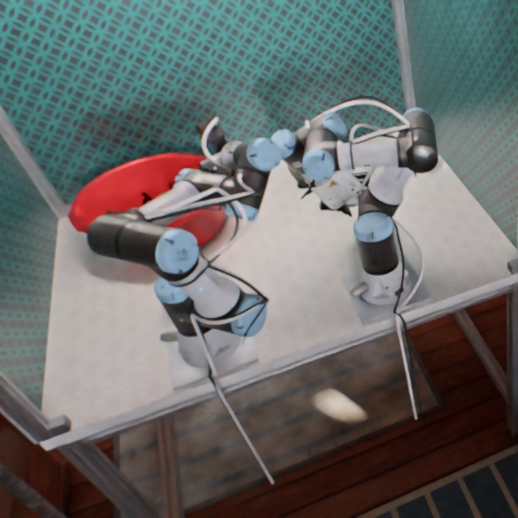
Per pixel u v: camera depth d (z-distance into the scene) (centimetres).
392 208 139.6
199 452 206.4
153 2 150.4
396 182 135.6
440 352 238.6
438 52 162.7
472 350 239.1
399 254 156.6
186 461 203.9
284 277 150.6
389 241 132.6
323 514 189.6
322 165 117.9
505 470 199.5
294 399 222.3
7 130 151.6
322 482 197.8
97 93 157.5
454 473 198.9
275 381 228.7
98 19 147.5
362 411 217.8
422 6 162.4
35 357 127.2
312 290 146.9
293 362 135.3
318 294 145.8
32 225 150.4
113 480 132.9
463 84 153.5
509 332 170.8
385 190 136.8
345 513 189.7
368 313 139.5
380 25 180.2
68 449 121.8
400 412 217.2
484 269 151.6
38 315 135.7
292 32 170.0
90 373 128.7
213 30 160.5
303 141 126.8
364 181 143.6
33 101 152.1
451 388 225.4
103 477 132.2
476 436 209.7
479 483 196.2
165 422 190.5
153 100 164.7
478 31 134.4
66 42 147.5
